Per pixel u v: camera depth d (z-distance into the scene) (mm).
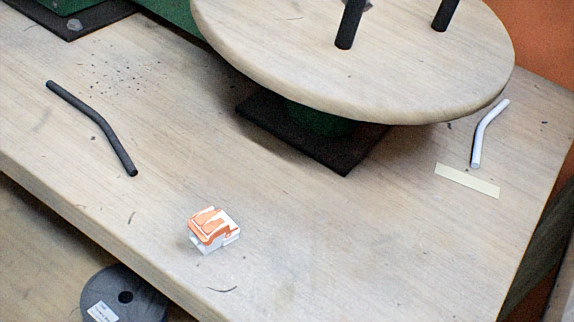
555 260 829
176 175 506
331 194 527
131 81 588
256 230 479
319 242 483
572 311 380
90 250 1162
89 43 621
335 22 483
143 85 588
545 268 847
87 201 466
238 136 560
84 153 504
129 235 450
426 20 518
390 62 454
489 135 644
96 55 608
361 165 565
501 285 489
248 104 586
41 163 486
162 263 438
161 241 452
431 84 442
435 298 465
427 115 421
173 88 594
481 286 483
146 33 656
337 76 425
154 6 642
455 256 502
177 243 454
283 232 483
